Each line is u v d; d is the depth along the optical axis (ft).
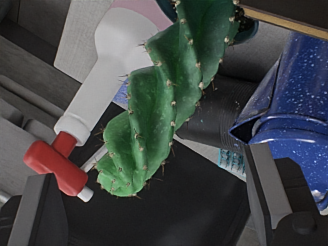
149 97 1.918
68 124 2.394
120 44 2.498
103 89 2.468
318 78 2.012
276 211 0.505
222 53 2.014
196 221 5.670
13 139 7.954
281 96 2.069
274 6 1.449
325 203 2.014
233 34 2.163
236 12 2.127
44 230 0.551
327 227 0.475
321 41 2.076
